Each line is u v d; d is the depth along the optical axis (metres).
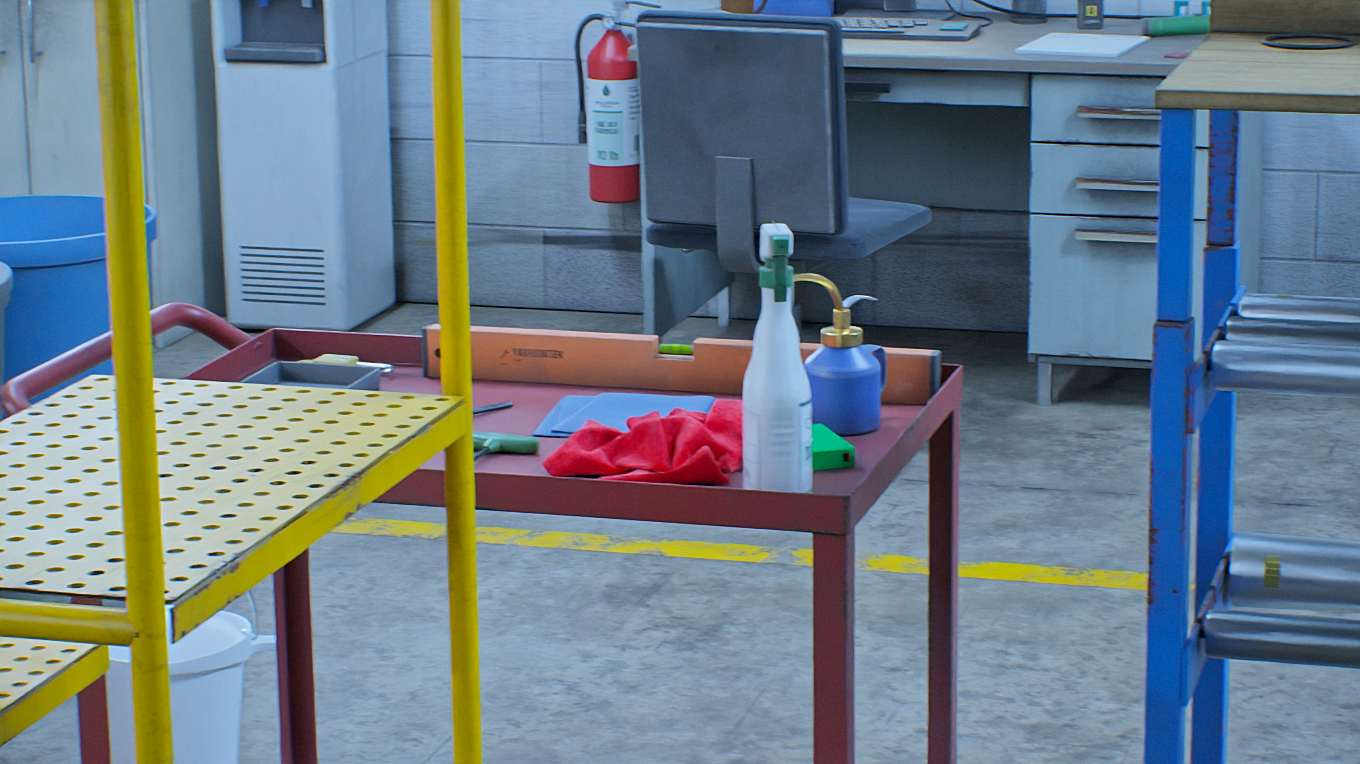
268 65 7.453
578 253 7.779
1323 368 3.060
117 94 2.173
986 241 7.493
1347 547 3.329
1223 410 3.401
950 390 3.576
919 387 3.606
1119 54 6.653
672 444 3.348
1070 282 6.738
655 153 6.352
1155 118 6.576
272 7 7.531
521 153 7.761
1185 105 2.966
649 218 6.402
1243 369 3.080
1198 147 7.205
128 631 2.265
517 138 7.755
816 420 3.484
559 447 3.338
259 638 4.649
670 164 6.346
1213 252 3.365
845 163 6.236
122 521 2.251
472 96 7.762
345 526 6.038
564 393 3.682
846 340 3.472
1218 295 3.374
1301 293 7.318
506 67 7.721
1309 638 3.124
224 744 4.589
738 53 6.212
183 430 2.745
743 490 3.146
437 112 2.797
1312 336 3.169
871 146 7.471
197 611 2.323
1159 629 3.088
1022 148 7.374
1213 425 3.407
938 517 3.684
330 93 7.424
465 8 7.715
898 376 3.610
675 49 6.264
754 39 6.189
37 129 7.453
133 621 2.262
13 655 2.954
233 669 4.571
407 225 7.886
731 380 3.666
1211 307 3.379
